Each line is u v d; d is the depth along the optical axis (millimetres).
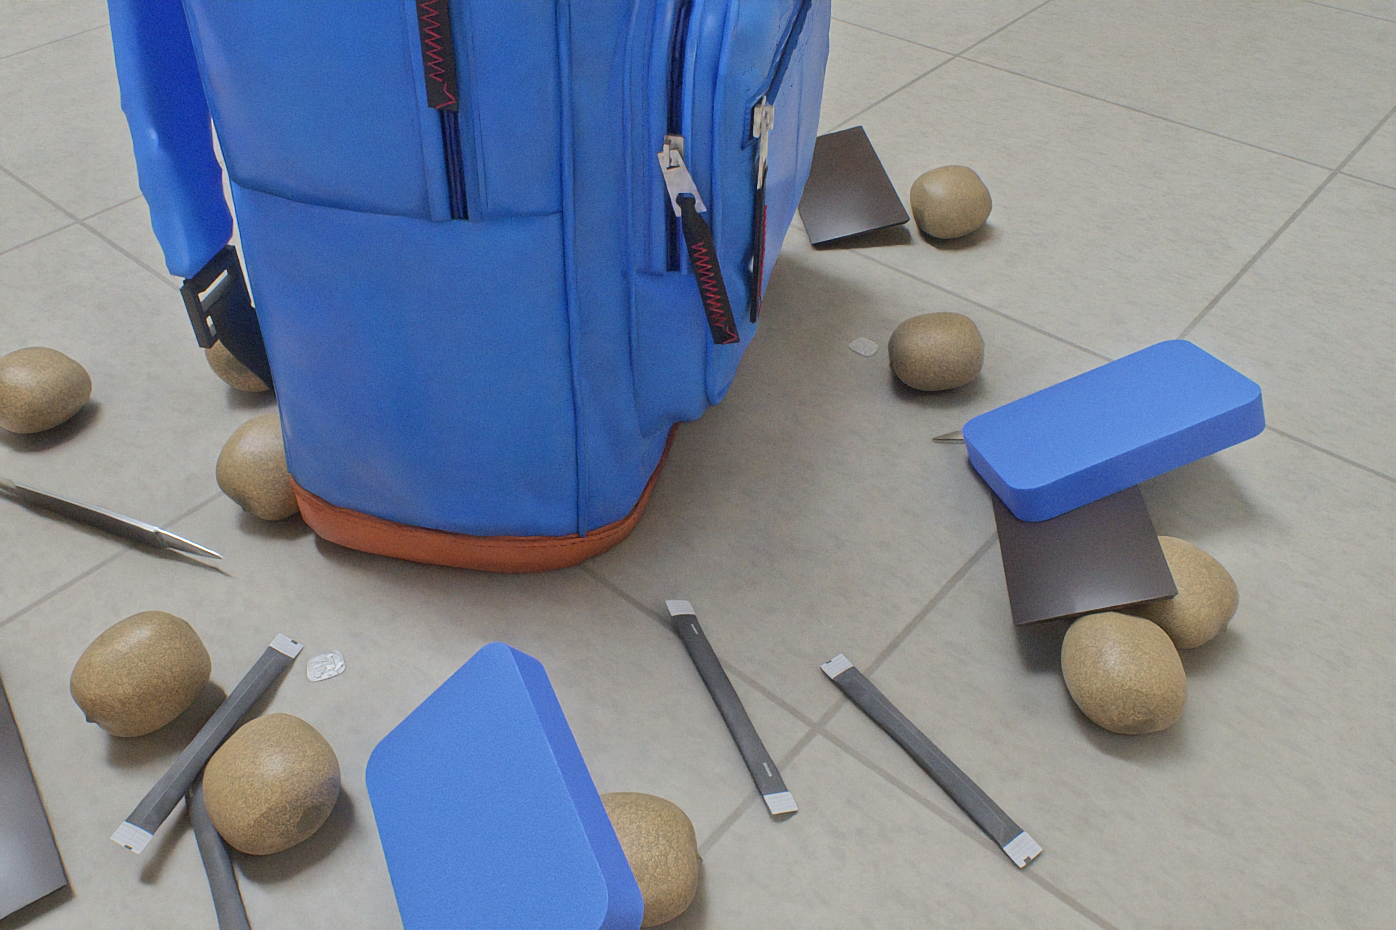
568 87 380
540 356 439
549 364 443
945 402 612
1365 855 418
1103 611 458
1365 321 663
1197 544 534
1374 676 477
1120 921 400
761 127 416
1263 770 444
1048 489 508
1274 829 426
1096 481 509
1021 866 413
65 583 523
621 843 381
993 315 671
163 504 560
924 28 988
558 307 433
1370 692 471
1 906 400
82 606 512
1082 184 785
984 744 454
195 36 391
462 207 404
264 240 428
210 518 553
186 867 419
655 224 425
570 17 369
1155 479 566
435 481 482
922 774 445
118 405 617
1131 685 431
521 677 405
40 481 573
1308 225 742
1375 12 1004
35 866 411
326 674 482
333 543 540
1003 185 785
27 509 559
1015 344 650
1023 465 524
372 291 427
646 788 441
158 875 417
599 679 480
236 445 530
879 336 657
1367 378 624
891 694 473
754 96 406
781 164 480
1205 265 708
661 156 405
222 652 492
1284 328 659
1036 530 512
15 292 699
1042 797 437
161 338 662
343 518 511
